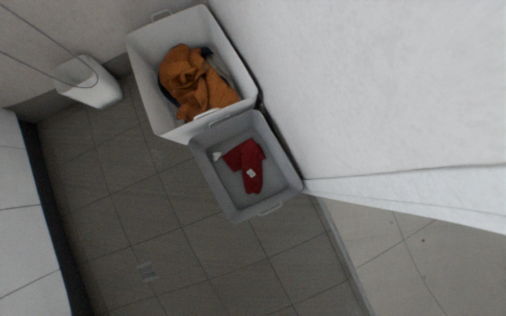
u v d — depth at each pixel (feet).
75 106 3.116
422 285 2.521
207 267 2.671
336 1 0.581
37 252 2.180
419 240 2.625
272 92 1.892
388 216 2.707
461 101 0.393
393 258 2.601
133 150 2.954
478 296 2.495
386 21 0.464
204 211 2.794
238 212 2.612
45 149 3.008
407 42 0.442
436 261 2.567
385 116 0.668
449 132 0.446
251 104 2.315
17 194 2.262
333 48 0.748
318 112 1.200
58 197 2.870
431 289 2.510
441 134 0.470
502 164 0.376
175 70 2.585
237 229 2.748
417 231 2.652
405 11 0.413
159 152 2.937
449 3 0.352
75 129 3.047
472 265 2.551
